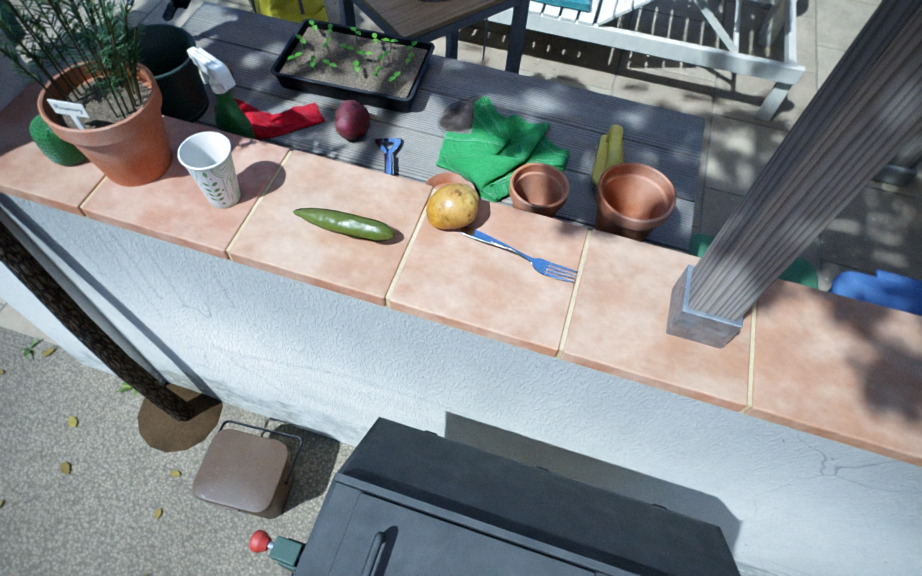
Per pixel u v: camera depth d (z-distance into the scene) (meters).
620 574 0.758
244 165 1.031
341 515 0.800
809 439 0.892
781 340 0.884
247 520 1.664
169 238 0.960
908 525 1.032
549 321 0.888
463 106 1.329
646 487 1.288
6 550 1.606
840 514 1.084
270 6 2.578
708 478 1.138
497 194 1.181
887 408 0.833
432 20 1.608
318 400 1.511
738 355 0.868
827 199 0.606
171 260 1.079
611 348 0.868
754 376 0.853
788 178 0.600
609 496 0.956
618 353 0.864
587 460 1.262
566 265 0.943
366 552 0.768
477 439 1.373
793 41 2.484
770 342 0.882
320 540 0.782
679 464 1.126
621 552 0.819
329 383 1.372
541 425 1.179
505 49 2.797
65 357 1.904
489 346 0.966
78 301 1.402
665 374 0.849
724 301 0.790
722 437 0.976
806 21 2.989
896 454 0.811
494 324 0.883
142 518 1.657
